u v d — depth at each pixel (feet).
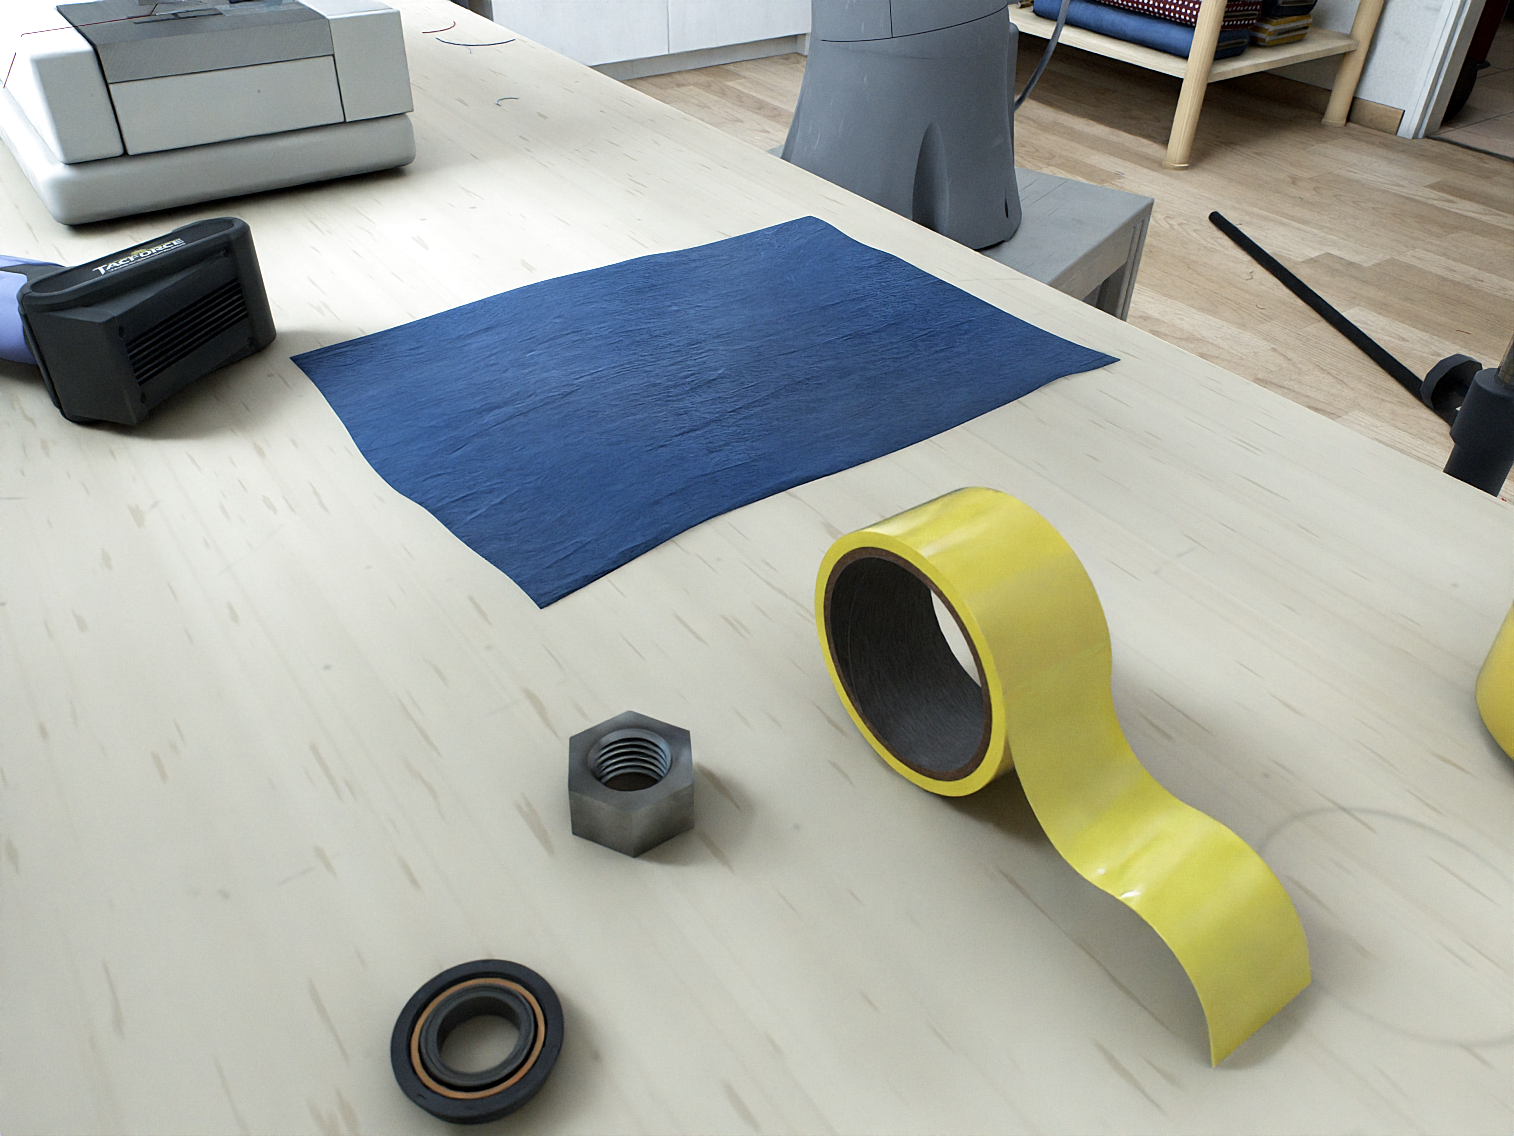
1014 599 0.877
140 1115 0.763
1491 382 2.184
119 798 0.973
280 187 2.048
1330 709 1.094
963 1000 0.844
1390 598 1.229
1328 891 0.928
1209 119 10.840
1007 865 0.940
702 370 1.582
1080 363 1.627
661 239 1.954
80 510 1.297
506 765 1.013
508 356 1.607
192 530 1.273
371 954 0.862
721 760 1.023
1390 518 1.348
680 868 0.930
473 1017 0.824
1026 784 0.879
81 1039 0.804
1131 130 10.520
